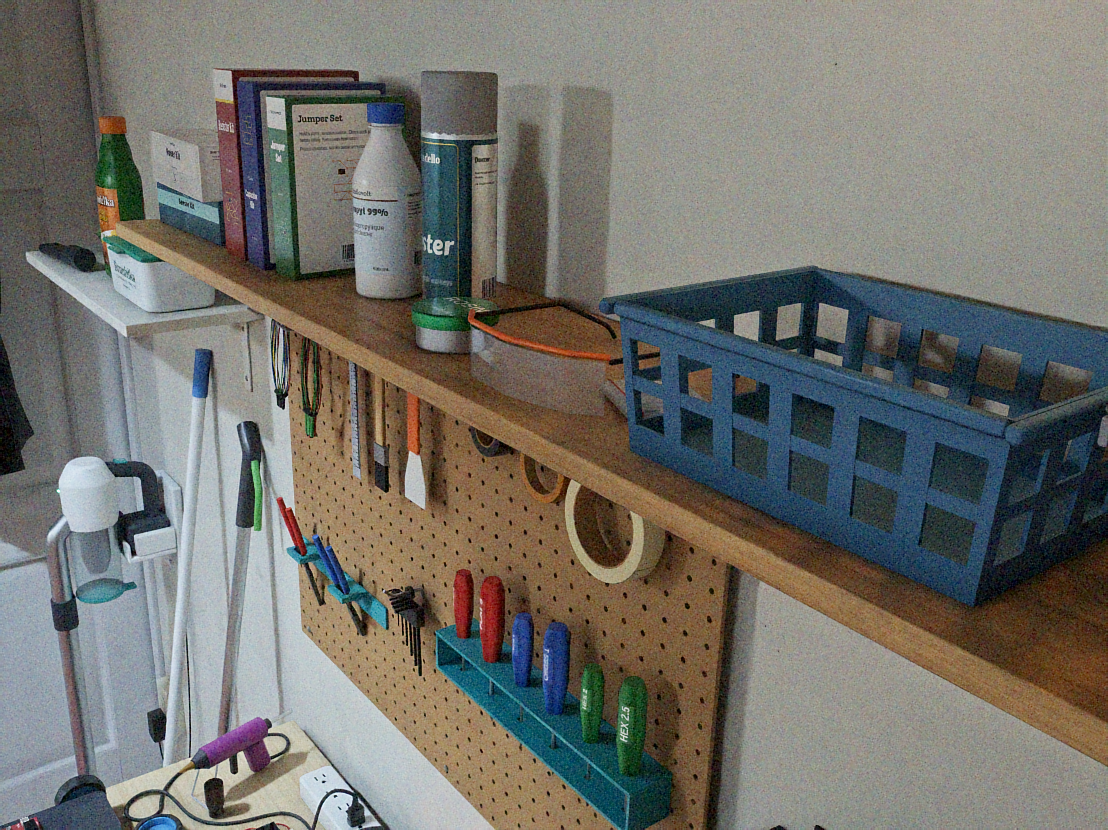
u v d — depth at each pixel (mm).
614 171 891
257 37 1422
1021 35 594
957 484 584
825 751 815
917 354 644
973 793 712
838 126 703
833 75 699
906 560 486
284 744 1690
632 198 879
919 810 751
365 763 1575
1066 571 498
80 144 2100
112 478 2025
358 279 973
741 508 556
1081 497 494
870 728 774
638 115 855
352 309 932
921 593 474
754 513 550
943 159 646
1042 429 420
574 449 629
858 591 475
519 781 1156
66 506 1997
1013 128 608
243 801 1562
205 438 1913
